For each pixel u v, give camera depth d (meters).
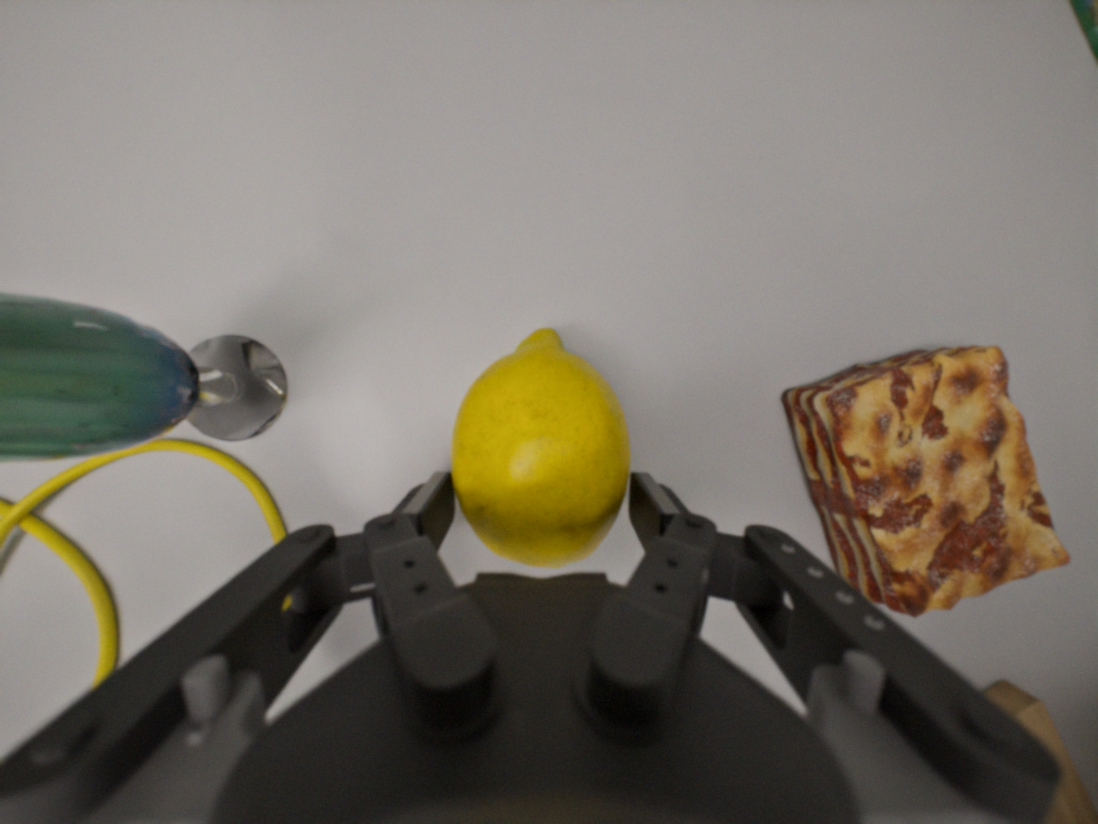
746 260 0.188
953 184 0.194
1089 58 0.197
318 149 0.176
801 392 0.175
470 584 0.076
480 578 0.079
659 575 0.070
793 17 0.188
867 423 0.154
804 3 0.188
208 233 0.174
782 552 0.087
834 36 0.189
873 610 0.068
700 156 0.186
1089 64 0.197
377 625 0.087
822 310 0.191
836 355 0.191
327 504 0.178
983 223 0.195
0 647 0.171
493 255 0.181
